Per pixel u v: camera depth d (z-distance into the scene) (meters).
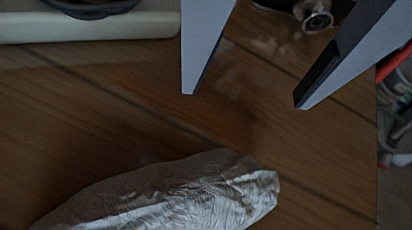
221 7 0.112
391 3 0.111
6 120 0.280
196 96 0.365
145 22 0.344
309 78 0.151
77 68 0.326
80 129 0.302
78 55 0.332
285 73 0.431
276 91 0.412
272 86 0.413
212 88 0.377
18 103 0.290
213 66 0.391
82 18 0.300
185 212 0.232
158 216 0.225
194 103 0.360
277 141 0.381
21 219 0.253
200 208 0.237
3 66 0.297
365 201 0.394
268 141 0.376
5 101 0.286
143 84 0.346
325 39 0.494
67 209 0.240
